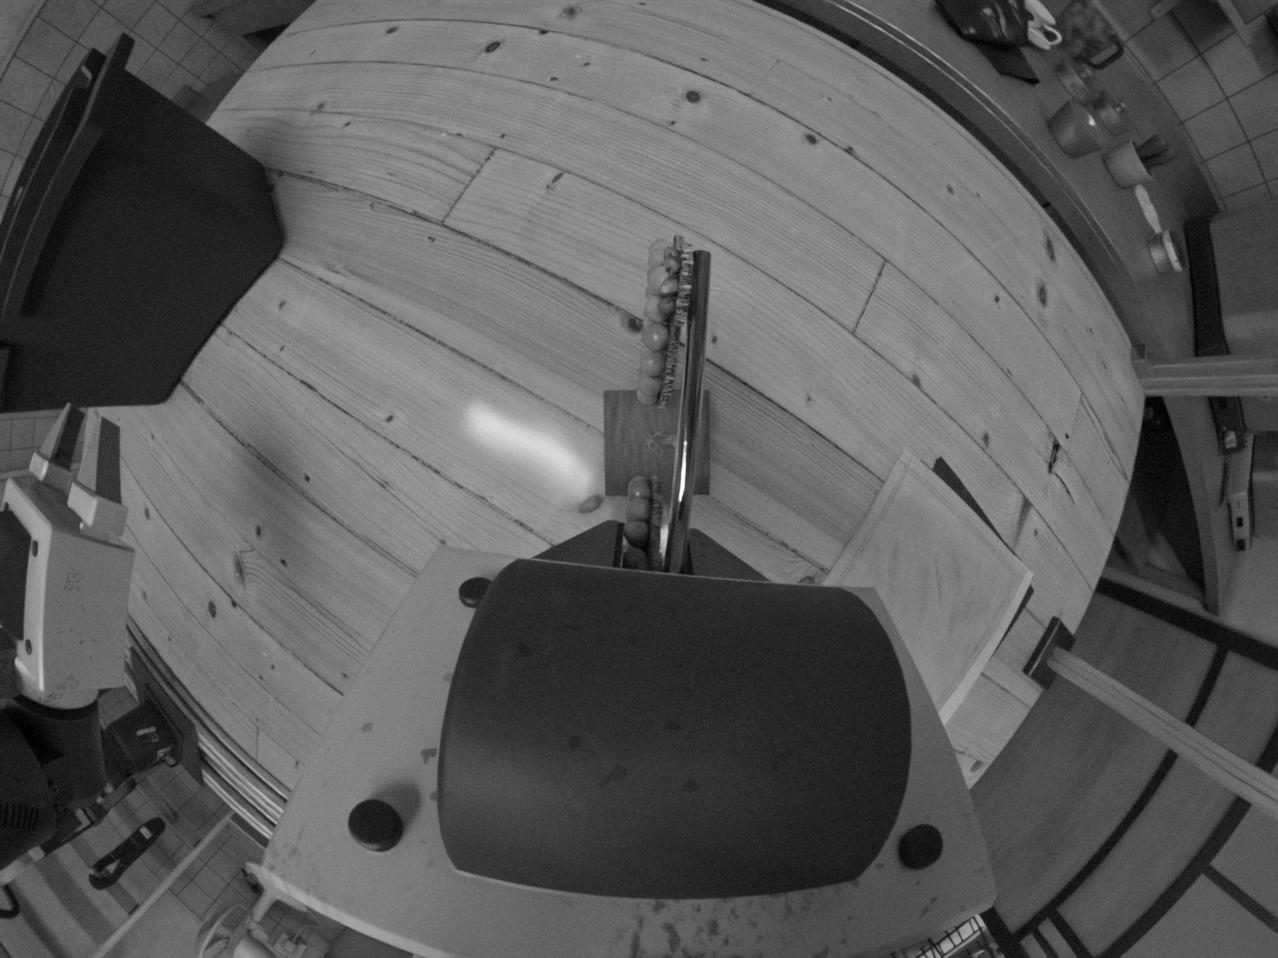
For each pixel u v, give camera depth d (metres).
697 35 0.200
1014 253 0.211
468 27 0.201
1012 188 0.201
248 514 0.258
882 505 0.239
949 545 0.238
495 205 0.226
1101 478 0.229
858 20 0.193
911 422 0.234
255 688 0.279
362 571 0.258
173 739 0.252
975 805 0.822
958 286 0.220
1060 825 0.460
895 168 0.210
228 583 0.266
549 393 0.240
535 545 0.251
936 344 0.227
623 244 0.228
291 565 0.261
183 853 0.488
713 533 0.247
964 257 0.216
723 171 0.219
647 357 0.117
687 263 0.090
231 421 0.249
